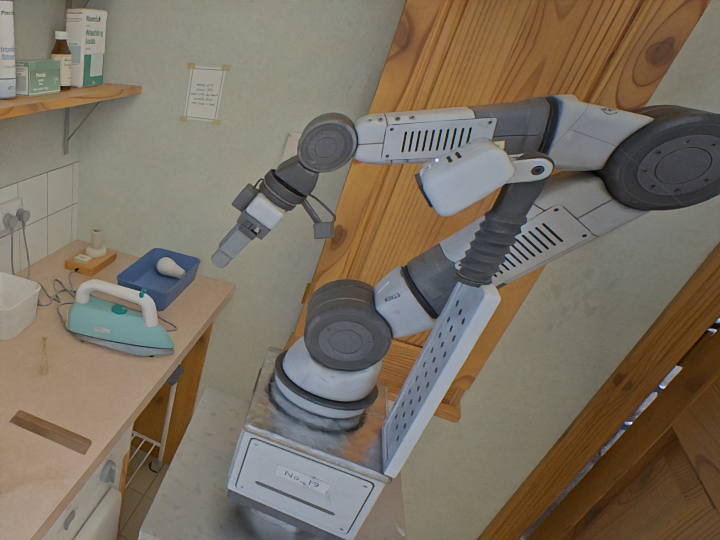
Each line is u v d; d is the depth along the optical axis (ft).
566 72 2.655
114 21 4.475
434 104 3.038
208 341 5.263
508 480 4.148
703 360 3.048
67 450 2.907
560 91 2.698
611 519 3.311
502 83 2.820
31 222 4.960
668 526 2.827
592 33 2.544
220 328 5.206
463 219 3.197
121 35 4.492
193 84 4.292
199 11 4.021
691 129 1.505
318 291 2.544
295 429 2.405
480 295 1.696
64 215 5.456
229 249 2.441
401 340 3.777
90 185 5.416
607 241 3.173
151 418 6.293
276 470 2.456
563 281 3.387
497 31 2.743
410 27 2.951
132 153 4.940
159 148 4.744
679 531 2.765
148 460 6.521
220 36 4.007
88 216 5.619
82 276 4.975
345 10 3.462
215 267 4.933
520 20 2.674
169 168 4.771
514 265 1.901
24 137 4.467
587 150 1.664
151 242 5.260
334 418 2.476
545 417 3.794
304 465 2.356
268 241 4.497
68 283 4.832
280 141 4.077
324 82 3.718
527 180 1.531
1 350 3.802
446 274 2.028
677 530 2.777
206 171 4.563
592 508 3.555
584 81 2.649
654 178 1.587
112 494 3.789
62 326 4.126
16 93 3.673
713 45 2.613
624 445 3.465
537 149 1.730
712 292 2.957
